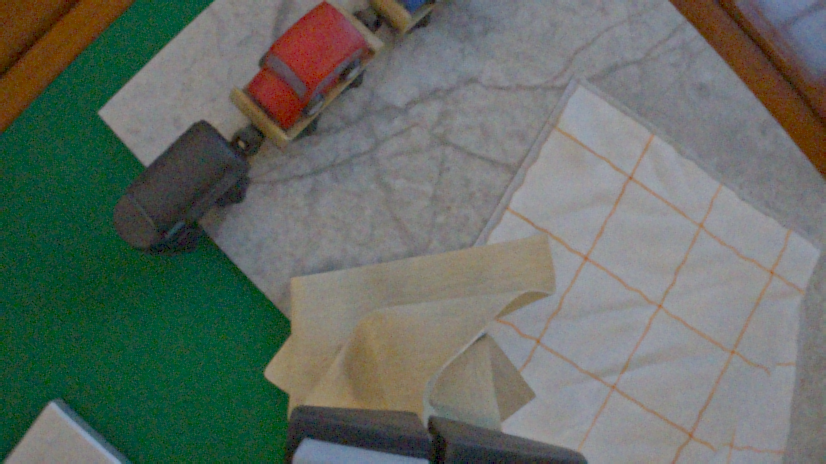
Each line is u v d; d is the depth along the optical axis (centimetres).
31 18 24.4
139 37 24.7
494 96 25.3
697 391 24.5
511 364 24.5
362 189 24.7
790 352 25.6
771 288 24.9
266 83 20.8
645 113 25.8
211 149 19.9
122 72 24.5
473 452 9.0
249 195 24.4
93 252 24.0
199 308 24.2
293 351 23.8
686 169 25.7
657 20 26.2
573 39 25.8
